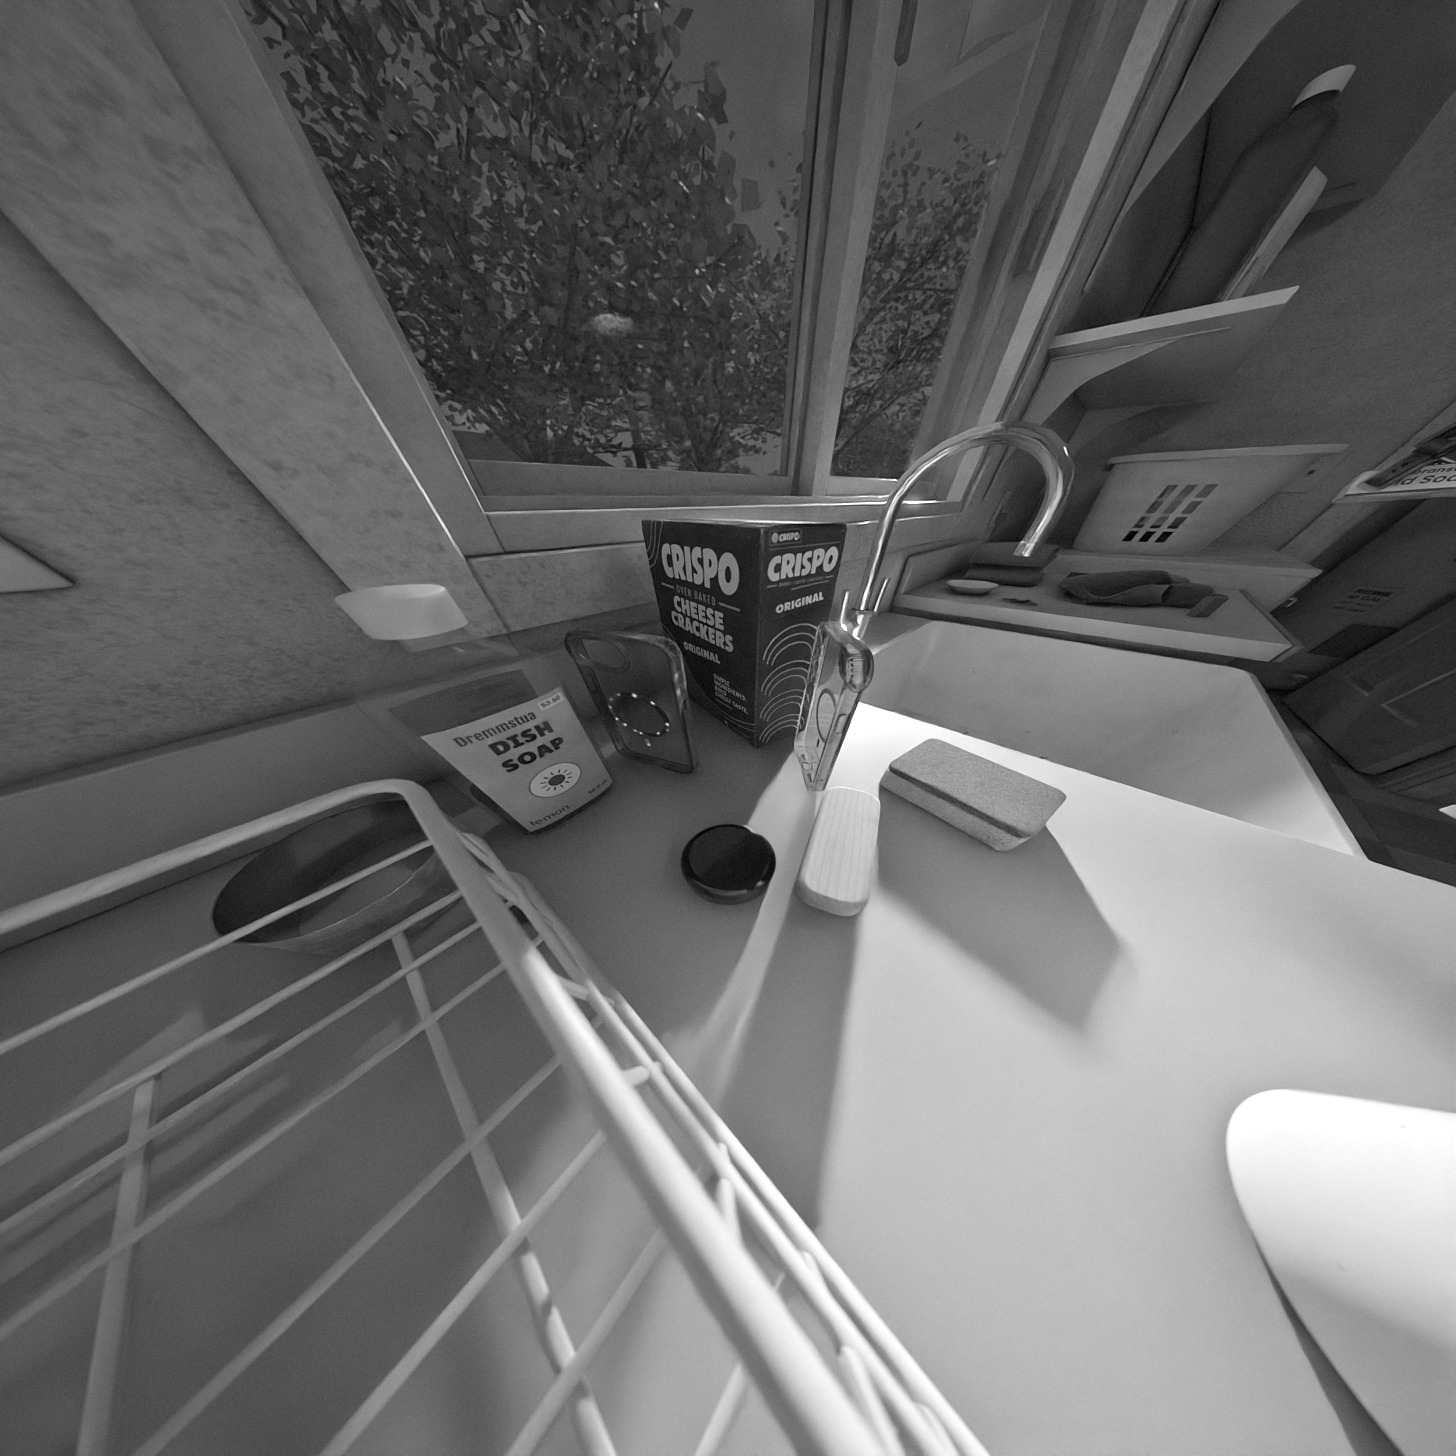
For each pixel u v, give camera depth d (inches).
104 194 4.28
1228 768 16.66
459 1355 3.56
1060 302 22.93
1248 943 6.76
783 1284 3.45
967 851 8.58
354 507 7.00
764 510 15.36
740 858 7.68
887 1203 4.30
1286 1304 3.74
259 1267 3.98
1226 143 25.71
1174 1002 5.98
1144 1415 3.30
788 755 11.88
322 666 8.26
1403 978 6.25
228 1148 4.72
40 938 7.05
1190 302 22.36
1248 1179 4.20
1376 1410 3.17
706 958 6.63
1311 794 12.51
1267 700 18.00
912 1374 3.09
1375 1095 5.03
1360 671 62.69
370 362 6.46
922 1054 5.45
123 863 7.25
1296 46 20.19
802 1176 4.48
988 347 25.11
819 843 7.49
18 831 6.16
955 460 29.89
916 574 31.60
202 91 4.51
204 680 7.15
